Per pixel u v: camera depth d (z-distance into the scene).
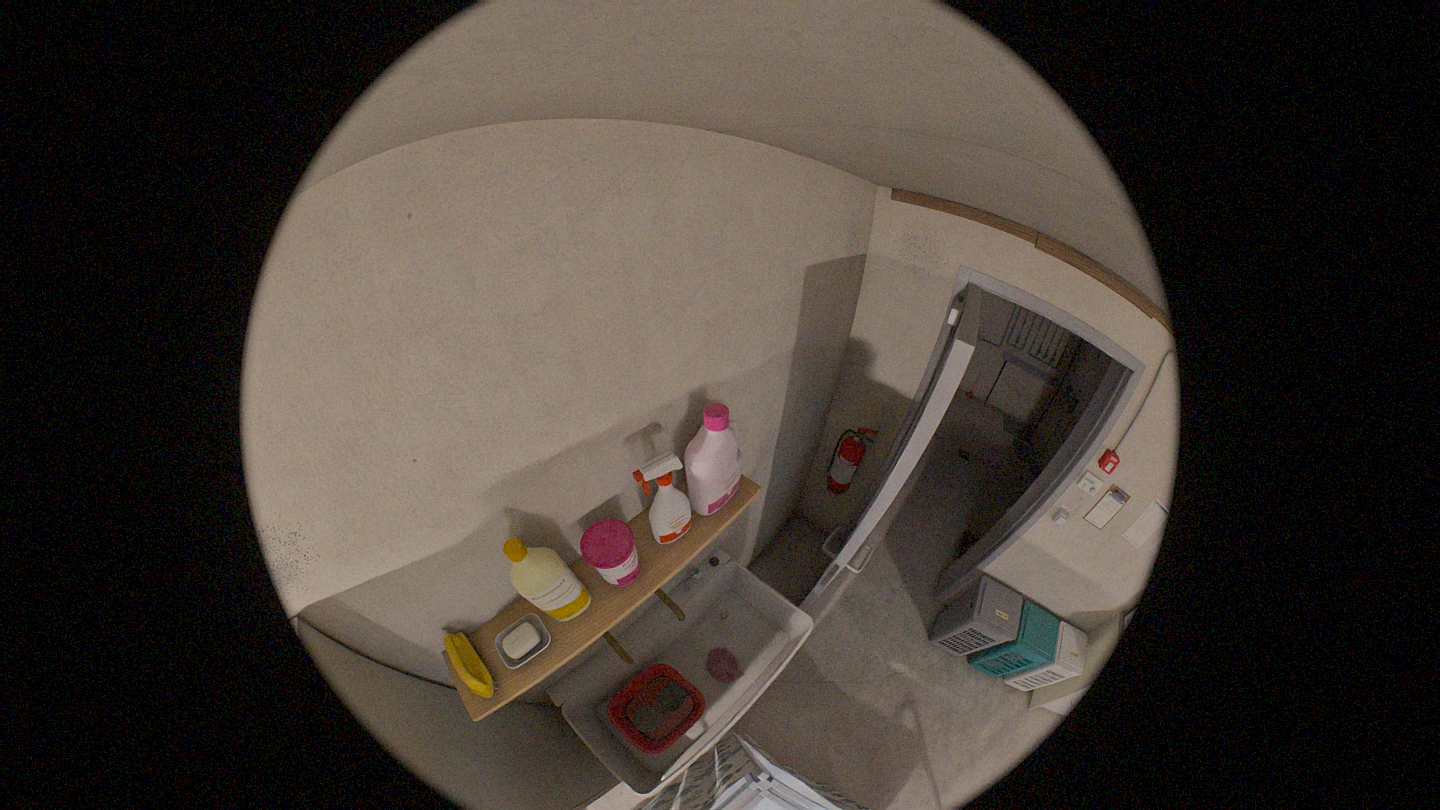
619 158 0.341
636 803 0.795
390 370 0.247
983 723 0.865
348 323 0.187
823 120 0.292
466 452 0.365
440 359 0.294
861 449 1.577
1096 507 0.722
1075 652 0.652
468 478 0.380
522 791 0.280
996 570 1.276
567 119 0.262
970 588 1.457
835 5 0.062
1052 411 2.646
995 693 1.004
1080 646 0.659
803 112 0.272
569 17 0.070
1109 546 0.653
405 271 0.220
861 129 0.298
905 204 0.970
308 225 0.101
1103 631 0.574
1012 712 0.821
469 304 0.297
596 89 0.190
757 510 1.541
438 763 0.177
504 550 0.382
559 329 0.407
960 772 0.637
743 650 1.156
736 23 0.096
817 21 0.082
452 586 0.403
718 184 0.485
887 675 1.355
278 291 0.096
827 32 0.092
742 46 0.126
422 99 0.090
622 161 0.346
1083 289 0.577
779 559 2.105
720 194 0.500
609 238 0.397
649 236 0.443
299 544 0.158
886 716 1.139
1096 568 0.720
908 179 0.640
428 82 0.074
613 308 0.460
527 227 0.307
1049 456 2.366
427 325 0.266
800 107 0.255
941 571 1.872
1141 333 0.402
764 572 2.028
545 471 0.490
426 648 0.372
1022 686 0.938
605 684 0.885
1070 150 0.084
